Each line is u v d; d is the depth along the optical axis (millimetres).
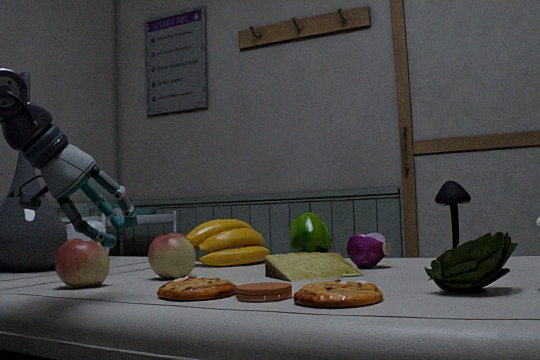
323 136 2540
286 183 2619
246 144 2721
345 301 679
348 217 2468
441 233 2249
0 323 862
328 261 1019
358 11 2454
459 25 2229
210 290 788
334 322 627
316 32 2545
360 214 2444
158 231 2943
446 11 2254
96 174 809
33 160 787
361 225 2440
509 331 537
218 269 1175
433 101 2275
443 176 2251
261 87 2691
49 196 2699
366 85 2452
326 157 2532
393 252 2372
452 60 2241
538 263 976
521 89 2115
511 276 851
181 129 2899
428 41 2288
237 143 2744
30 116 762
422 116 2295
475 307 630
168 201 2903
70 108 2837
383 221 2396
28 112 760
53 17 2767
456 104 2232
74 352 786
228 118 2771
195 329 693
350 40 2490
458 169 2224
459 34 2229
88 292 895
